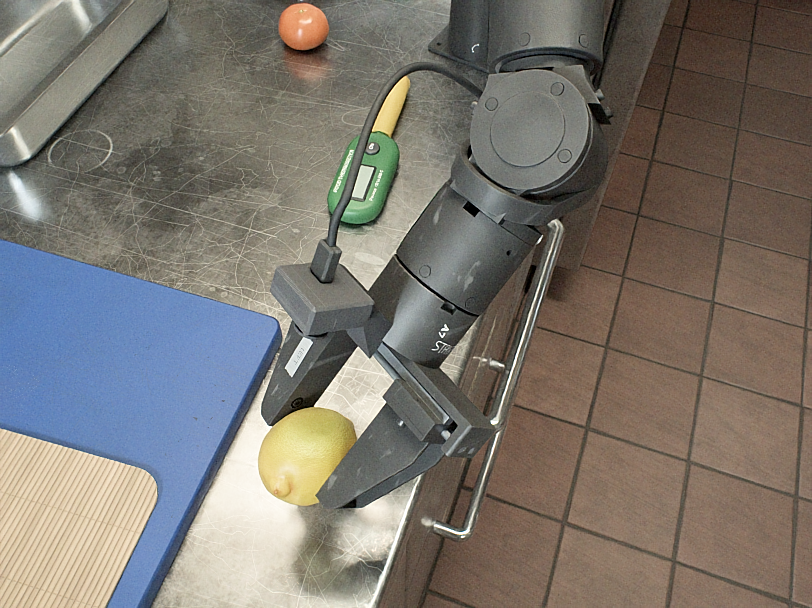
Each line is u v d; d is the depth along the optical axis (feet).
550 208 1.151
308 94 2.407
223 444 1.647
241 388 1.717
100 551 1.491
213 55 2.520
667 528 4.454
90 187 2.163
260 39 2.573
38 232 2.063
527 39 1.130
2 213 2.102
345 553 1.559
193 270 1.989
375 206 2.054
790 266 5.608
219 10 2.670
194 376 1.735
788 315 5.351
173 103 2.378
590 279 5.527
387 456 1.224
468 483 4.607
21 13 2.572
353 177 1.048
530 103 1.113
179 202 2.130
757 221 5.869
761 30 7.316
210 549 1.562
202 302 1.857
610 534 4.429
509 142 1.125
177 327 1.813
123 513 1.536
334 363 1.404
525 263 4.030
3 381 1.724
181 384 1.722
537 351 5.161
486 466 3.199
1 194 2.145
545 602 4.210
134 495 1.559
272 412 1.402
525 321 2.336
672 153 6.308
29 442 1.626
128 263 2.001
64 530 1.515
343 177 2.105
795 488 4.608
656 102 6.687
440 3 2.702
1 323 1.817
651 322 5.309
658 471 4.662
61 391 1.710
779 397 4.967
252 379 1.733
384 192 2.089
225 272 1.985
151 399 1.699
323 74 2.466
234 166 2.215
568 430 4.820
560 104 1.098
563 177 1.106
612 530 4.443
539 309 2.376
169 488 1.578
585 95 1.119
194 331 1.807
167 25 2.617
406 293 1.205
